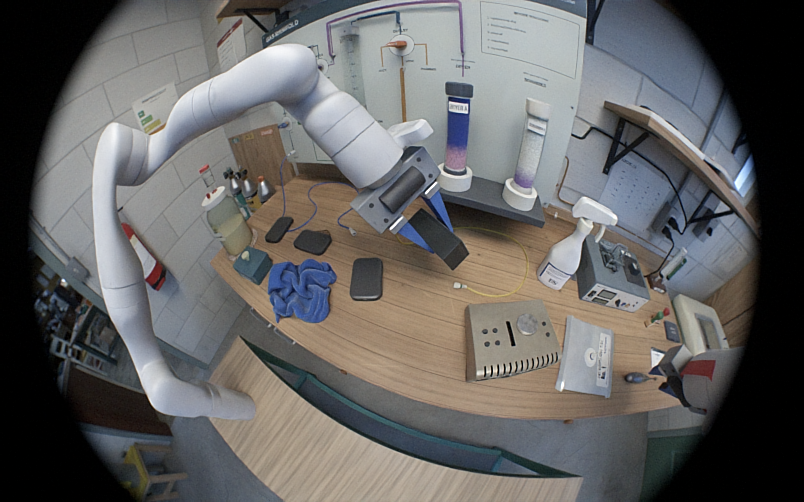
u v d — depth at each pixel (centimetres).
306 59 12.4
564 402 18.8
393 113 39.6
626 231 34.6
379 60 30.7
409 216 55.4
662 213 20.8
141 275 12.9
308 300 39.0
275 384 40.0
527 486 13.9
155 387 9.3
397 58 29.3
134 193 35.7
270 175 88.3
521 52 19.0
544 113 21.1
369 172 21.9
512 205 34.8
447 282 41.0
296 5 25.2
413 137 21.9
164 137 11.3
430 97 34.0
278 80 12.5
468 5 15.6
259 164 85.7
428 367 29.6
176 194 62.9
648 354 15.2
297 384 83.3
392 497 18.5
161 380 11.2
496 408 22.4
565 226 47.1
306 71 13.4
